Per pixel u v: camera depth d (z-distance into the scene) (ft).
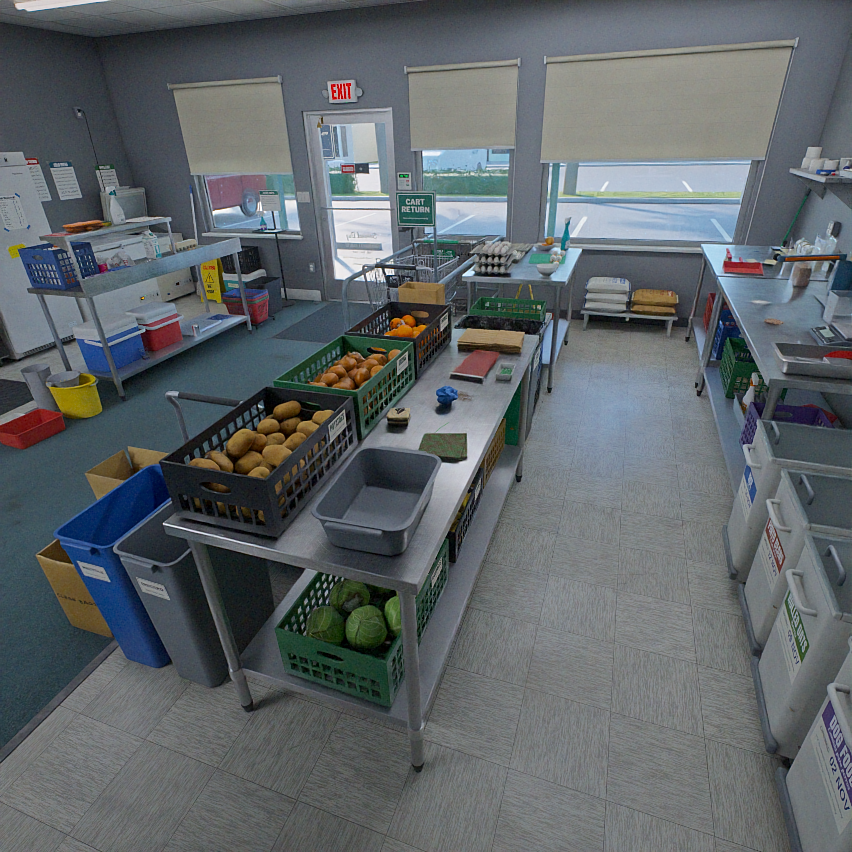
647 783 5.527
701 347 14.182
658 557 8.423
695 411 12.691
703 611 7.463
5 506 10.103
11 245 15.931
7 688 6.704
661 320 18.150
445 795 5.480
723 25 14.174
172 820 5.348
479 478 8.152
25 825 5.345
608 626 7.283
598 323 18.626
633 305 17.309
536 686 6.526
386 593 6.857
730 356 11.653
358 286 21.694
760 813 5.258
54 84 18.972
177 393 7.160
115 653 7.119
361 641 5.863
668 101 15.272
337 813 5.362
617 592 7.812
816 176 11.841
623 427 12.110
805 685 4.925
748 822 5.193
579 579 8.058
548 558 8.472
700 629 7.198
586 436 11.801
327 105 18.466
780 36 13.912
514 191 17.784
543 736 5.986
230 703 6.441
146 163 21.892
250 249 21.285
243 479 4.387
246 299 18.732
